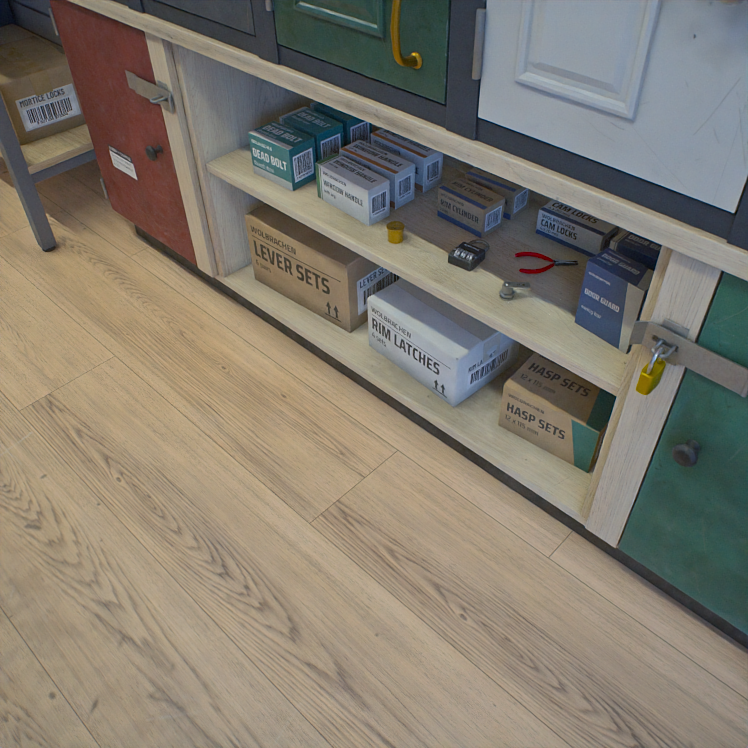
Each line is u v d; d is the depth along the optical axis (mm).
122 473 1450
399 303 1456
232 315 1802
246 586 1264
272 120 1622
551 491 1276
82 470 1457
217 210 1632
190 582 1272
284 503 1390
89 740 1081
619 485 1102
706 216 776
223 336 1745
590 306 1101
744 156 710
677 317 871
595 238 1241
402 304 1454
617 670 1144
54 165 1912
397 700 1118
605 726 1083
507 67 851
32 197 1905
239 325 1773
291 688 1134
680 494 1020
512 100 870
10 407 1588
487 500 1386
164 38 1326
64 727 1096
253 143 1454
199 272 1907
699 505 1005
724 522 988
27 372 1668
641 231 831
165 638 1197
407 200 1410
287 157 1403
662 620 1203
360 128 1515
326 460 1464
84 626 1215
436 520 1356
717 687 1120
